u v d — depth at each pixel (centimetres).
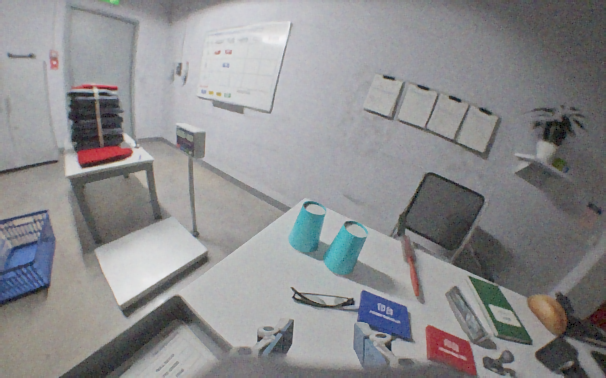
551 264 76.0
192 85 202.2
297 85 139.9
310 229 38.1
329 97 131.4
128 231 97.9
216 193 181.3
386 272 40.1
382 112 114.9
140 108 224.4
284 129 157.9
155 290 73.2
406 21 89.2
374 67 109.8
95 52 133.4
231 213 158.1
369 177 135.5
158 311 17.1
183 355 15.1
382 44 101.9
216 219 144.1
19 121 71.0
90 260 67.2
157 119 259.7
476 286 37.4
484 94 81.7
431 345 22.0
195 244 104.0
